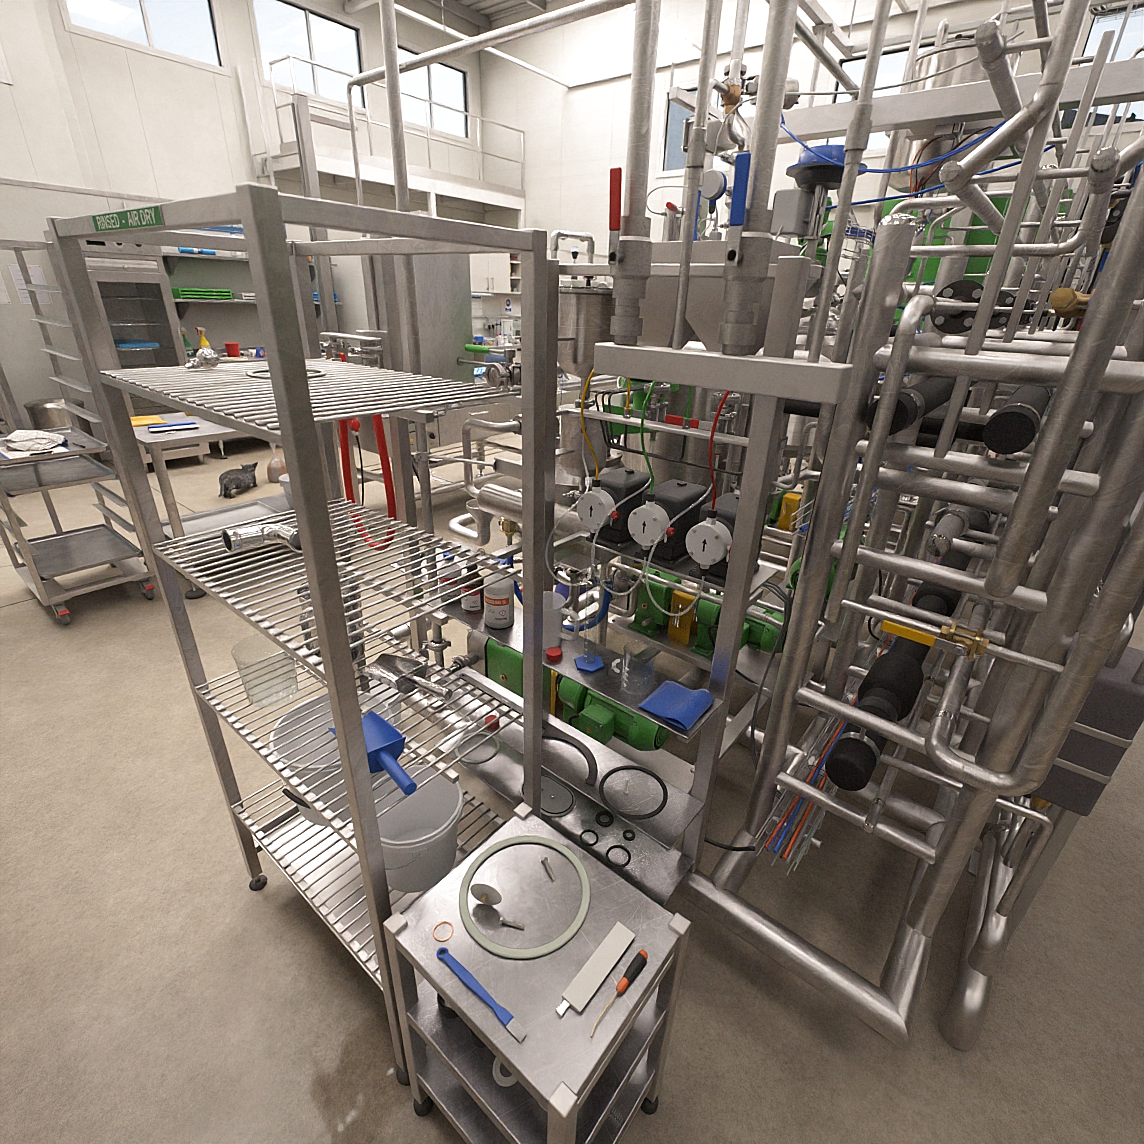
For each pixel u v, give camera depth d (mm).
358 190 3418
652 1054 1144
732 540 1101
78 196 4858
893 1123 1229
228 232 5752
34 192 4656
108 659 2624
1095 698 1200
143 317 5335
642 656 2311
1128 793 2107
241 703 2382
